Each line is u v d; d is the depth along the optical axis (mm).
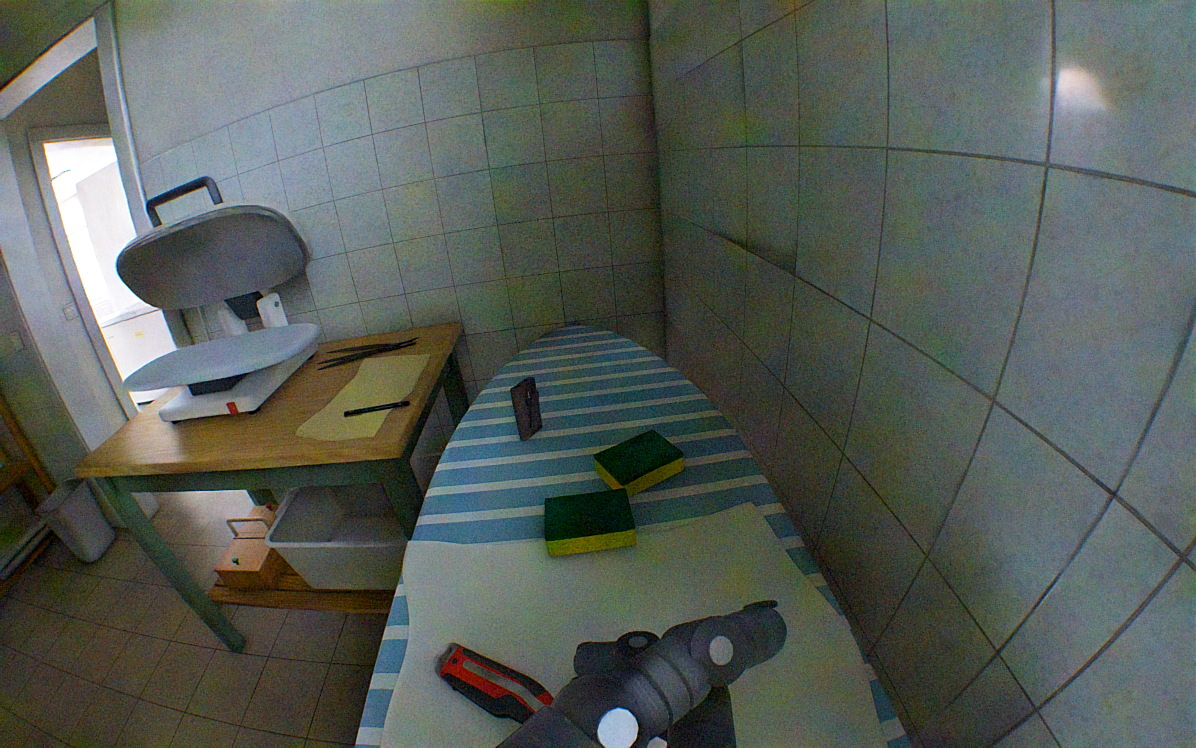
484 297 1228
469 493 467
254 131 938
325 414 819
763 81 462
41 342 1109
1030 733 160
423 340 1132
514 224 1142
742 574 340
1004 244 200
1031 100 152
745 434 727
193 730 805
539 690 251
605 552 380
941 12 190
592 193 1121
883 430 354
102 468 689
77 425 1281
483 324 1264
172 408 815
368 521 1343
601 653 168
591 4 899
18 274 980
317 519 1226
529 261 1192
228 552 1090
